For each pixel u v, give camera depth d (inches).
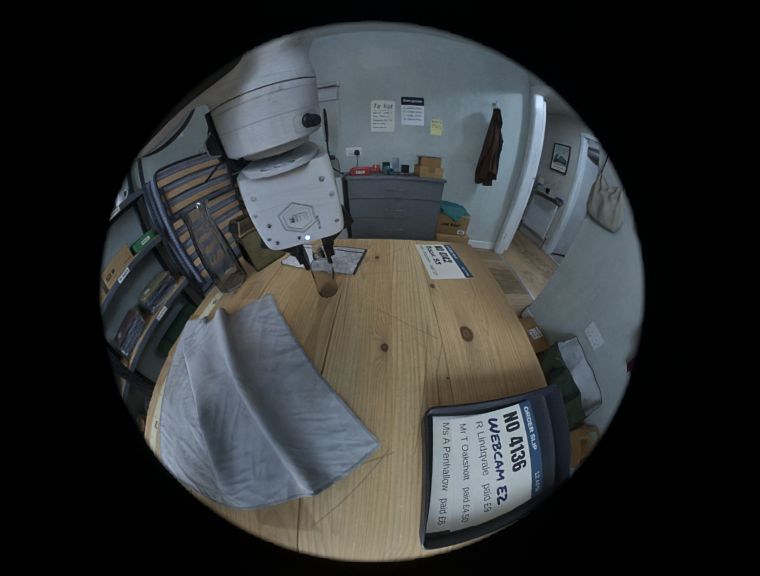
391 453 5.61
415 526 2.88
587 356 19.43
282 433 5.71
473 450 5.05
